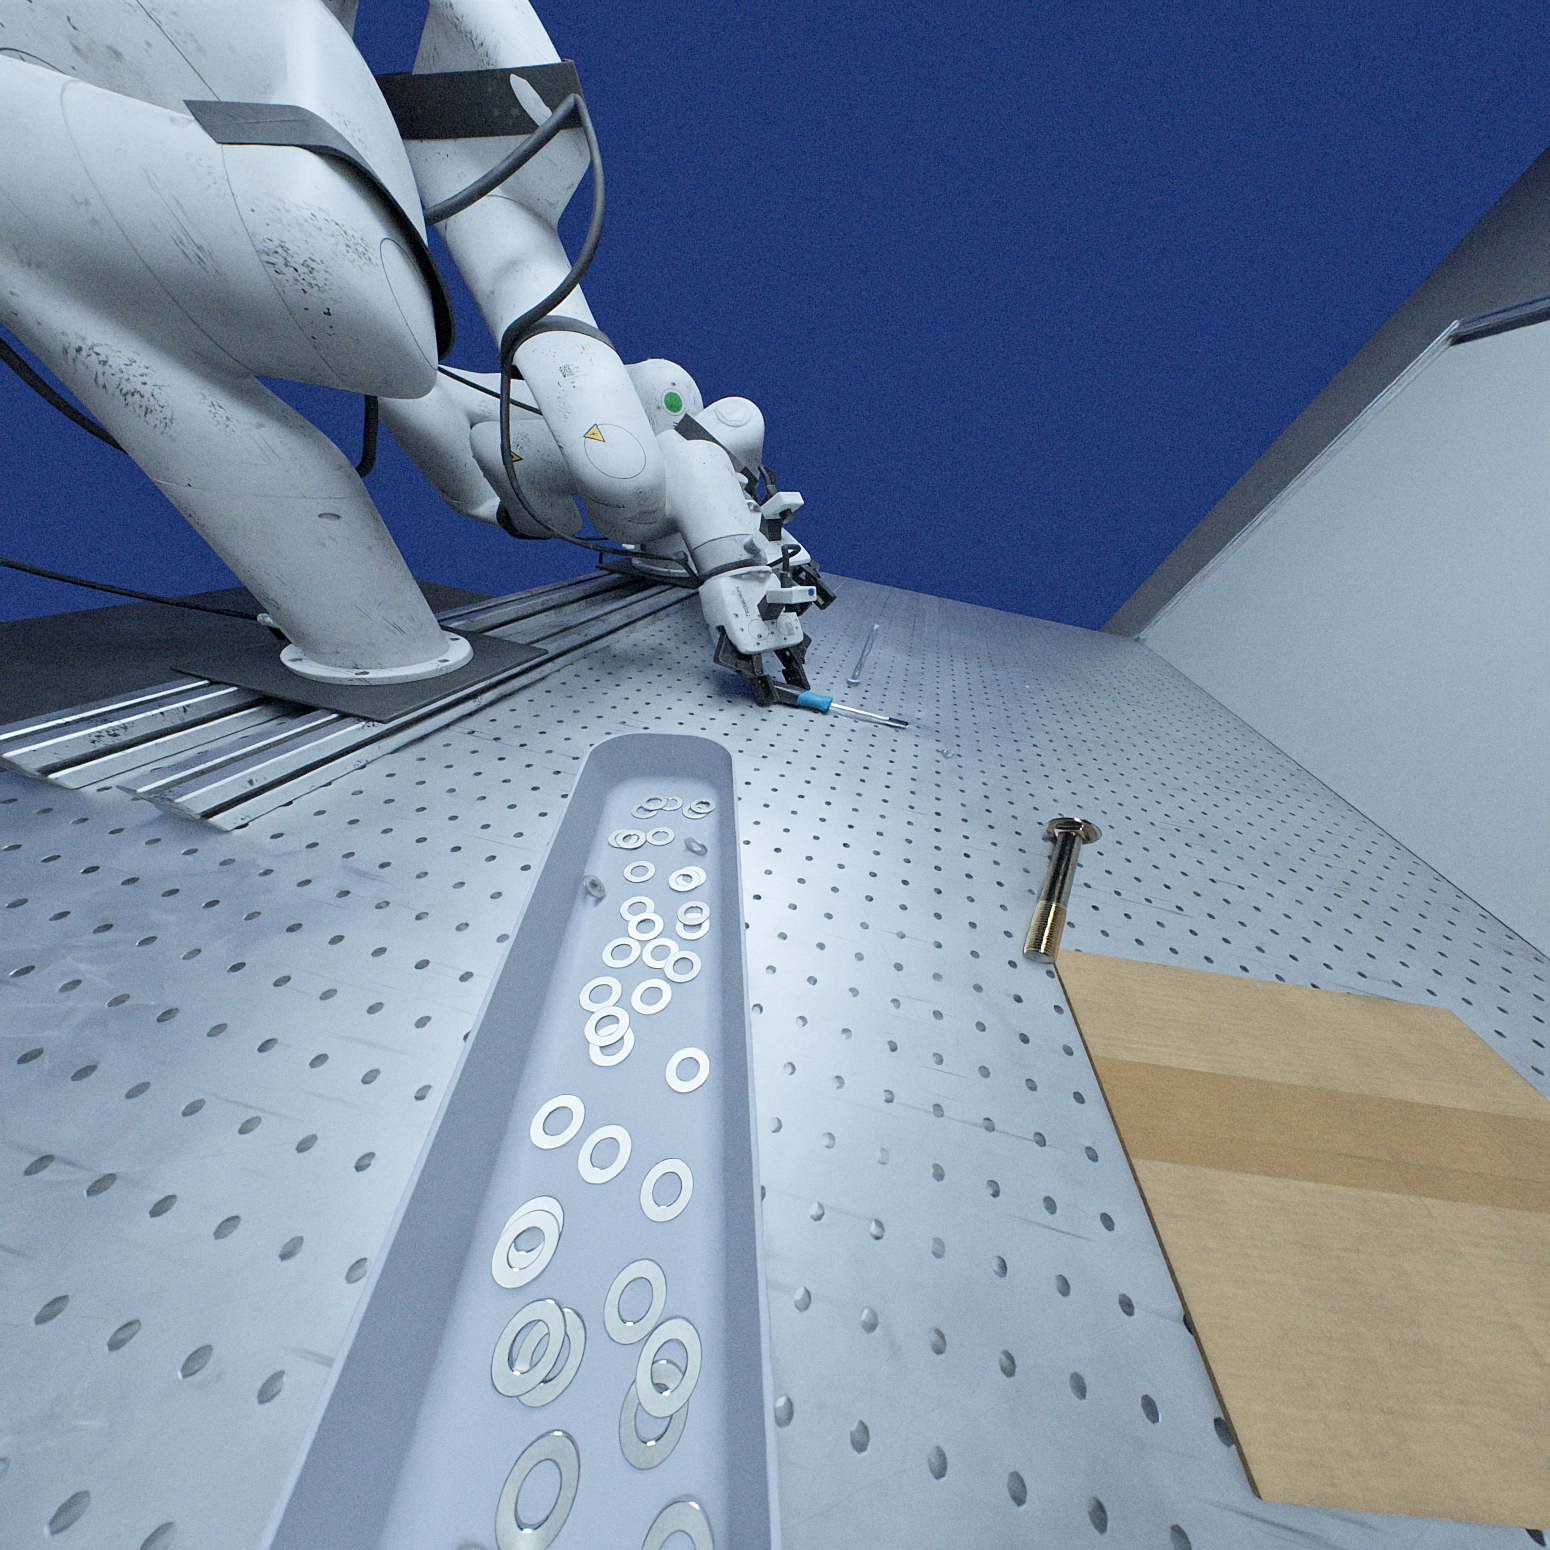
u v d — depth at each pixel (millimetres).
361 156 187
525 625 545
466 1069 141
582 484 327
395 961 214
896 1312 150
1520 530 479
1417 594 548
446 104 255
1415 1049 264
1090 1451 134
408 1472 111
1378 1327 164
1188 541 1381
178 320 189
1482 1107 241
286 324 195
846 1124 190
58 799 255
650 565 717
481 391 445
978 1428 134
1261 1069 238
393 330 207
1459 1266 183
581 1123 173
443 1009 201
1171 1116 212
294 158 171
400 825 279
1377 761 517
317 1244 142
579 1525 111
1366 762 527
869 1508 121
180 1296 130
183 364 205
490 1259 143
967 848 350
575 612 624
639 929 245
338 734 291
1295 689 648
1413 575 561
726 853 267
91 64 171
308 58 174
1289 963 306
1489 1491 138
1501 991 318
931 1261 161
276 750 269
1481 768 434
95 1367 119
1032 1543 121
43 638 1352
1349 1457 139
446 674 362
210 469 224
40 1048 169
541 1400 124
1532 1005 311
